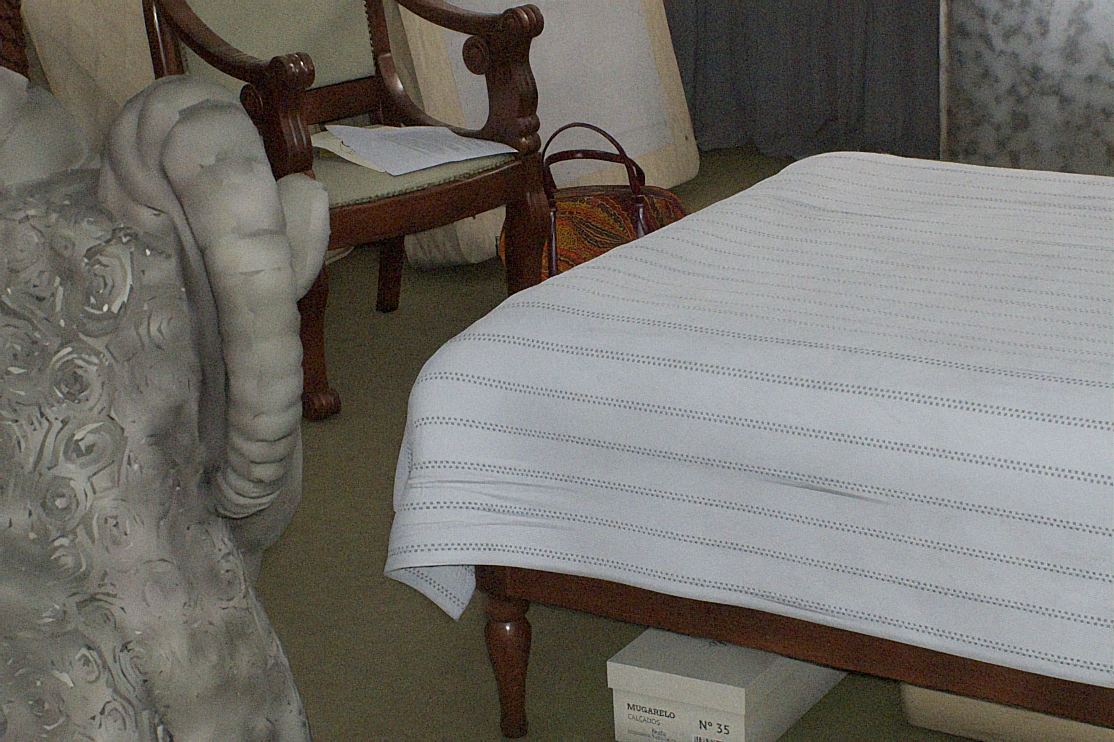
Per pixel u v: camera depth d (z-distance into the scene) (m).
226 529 1.985
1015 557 2.571
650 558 2.849
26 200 1.941
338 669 3.333
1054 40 4.670
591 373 2.832
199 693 1.932
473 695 3.232
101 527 1.890
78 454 1.892
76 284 1.901
